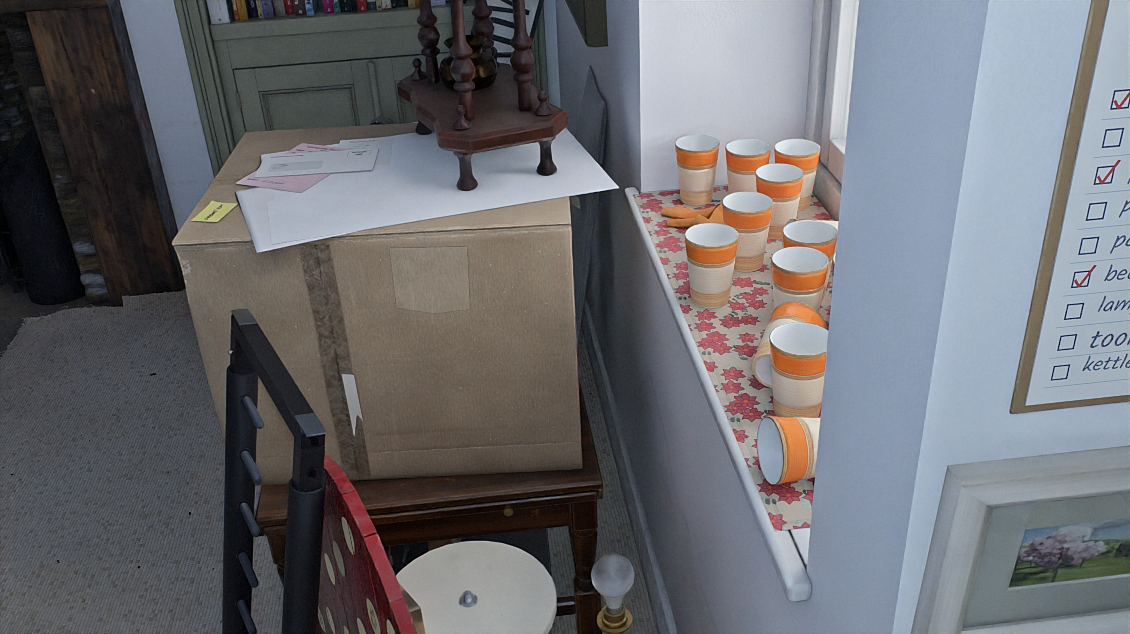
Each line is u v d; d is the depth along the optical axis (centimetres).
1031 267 70.3
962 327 72.1
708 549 162.5
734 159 179.6
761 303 156.3
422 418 191.9
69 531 253.9
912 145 73.3
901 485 81.4
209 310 179.8
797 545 112.0
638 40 181.4
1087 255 68.5
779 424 117.5
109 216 331.5
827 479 99.7
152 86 325.7
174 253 343.1
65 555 246.6
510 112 186.5
